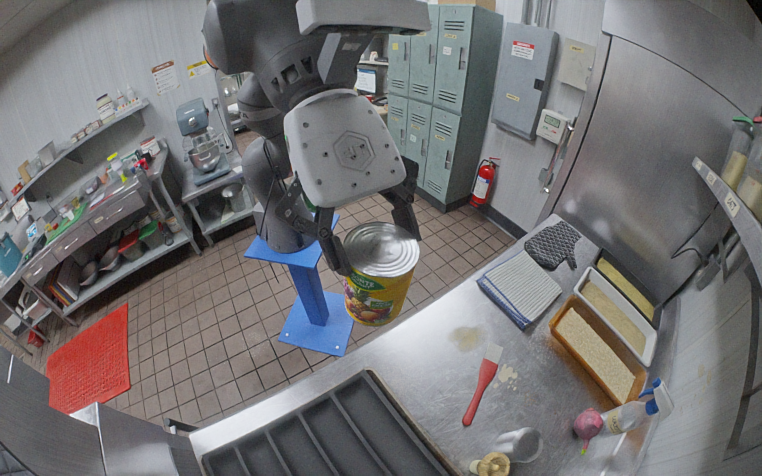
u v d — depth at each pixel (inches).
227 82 146.71
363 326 63.12
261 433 16.32
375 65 99.17
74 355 48.43
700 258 14.41
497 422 17.42
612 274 26.86
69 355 47.83
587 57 32.07
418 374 20.94
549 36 35.71
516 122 59.18
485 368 20.51
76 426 6.07
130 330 59.10
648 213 22.54
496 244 82.14
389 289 9.61
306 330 61.86
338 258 9.17
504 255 30.27
